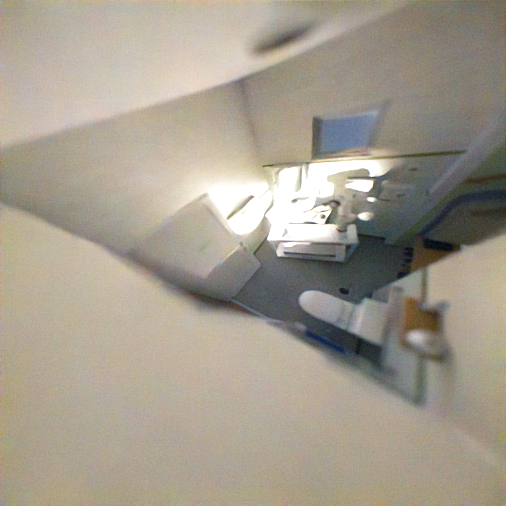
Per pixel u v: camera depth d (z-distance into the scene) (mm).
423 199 1648
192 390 158
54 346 133
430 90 1063
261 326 809
